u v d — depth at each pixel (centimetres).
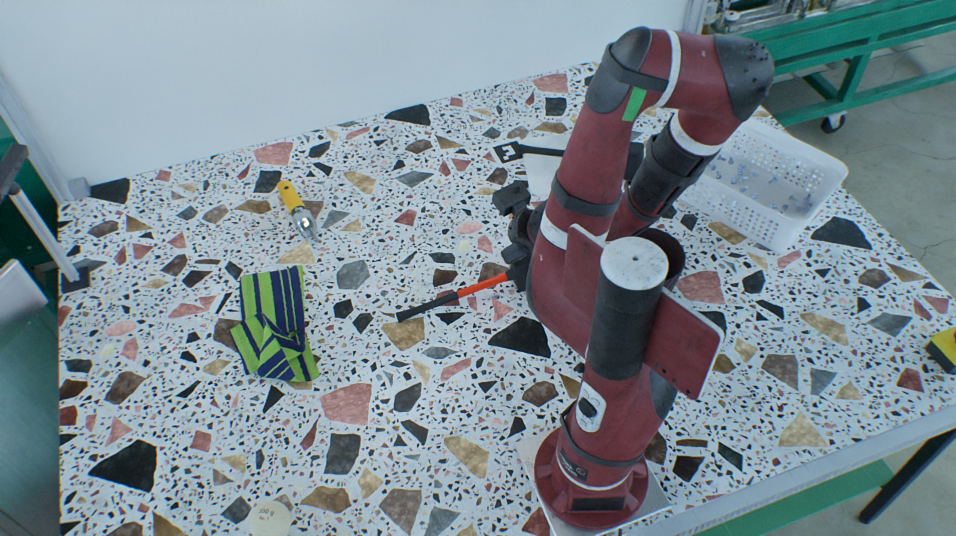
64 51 166.7
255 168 196.4
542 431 145.1
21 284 159.6
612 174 107.6
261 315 160.0
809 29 268.4
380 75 200.6
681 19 224.0
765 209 165.4
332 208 186.1
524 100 212.0
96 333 163.1
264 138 202.0
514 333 160.3
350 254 176.1
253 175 194.7
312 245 178.2
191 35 174.3
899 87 312.1
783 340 157.3
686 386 101.1
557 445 129.8
